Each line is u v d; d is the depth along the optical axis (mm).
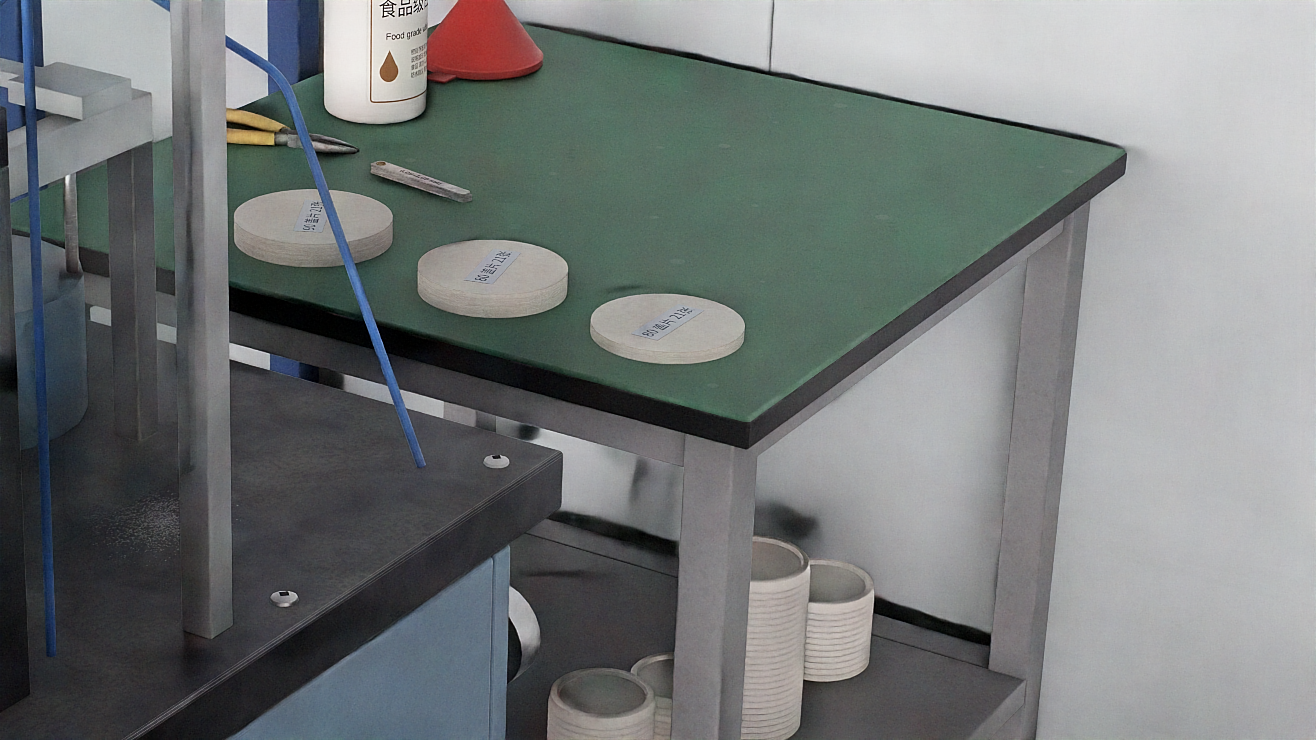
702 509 2195
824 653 2815
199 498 1645
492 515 1857
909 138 2693
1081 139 2744
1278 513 2767
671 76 2828
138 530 1793
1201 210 2709
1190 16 2656
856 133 2700
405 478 1873
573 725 2434
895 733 2745
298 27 3054
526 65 2807
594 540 3074
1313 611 2781
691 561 2214
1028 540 2799
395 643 1790
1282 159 2656
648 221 2475
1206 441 2779
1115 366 2800
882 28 2807
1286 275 2689
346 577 1750
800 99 2781
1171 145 2703
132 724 1588
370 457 1899
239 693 1656
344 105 2664
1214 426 2770
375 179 2539
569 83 2796
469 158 2597
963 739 2740
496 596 1885
